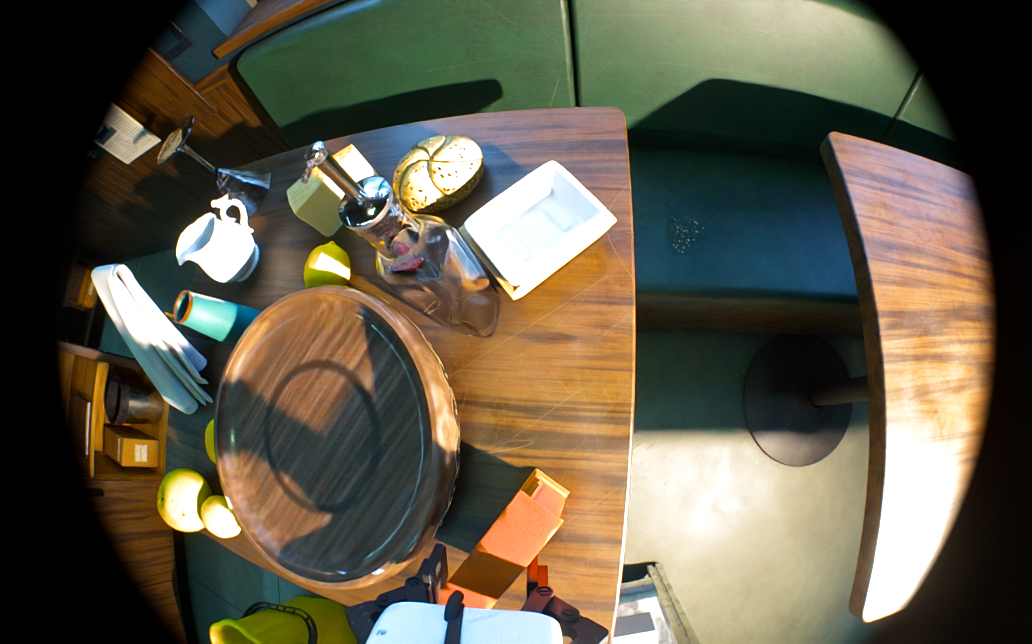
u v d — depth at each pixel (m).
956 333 0.266
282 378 0.338
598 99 0.614
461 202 0.408
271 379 0.340
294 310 0.345
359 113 0.668
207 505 0.319
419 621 0.151
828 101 0.486
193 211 1.244
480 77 0.592
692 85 0.549
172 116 0.669
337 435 0.313
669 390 1.026
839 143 0.351
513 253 0.356
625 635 0.663
